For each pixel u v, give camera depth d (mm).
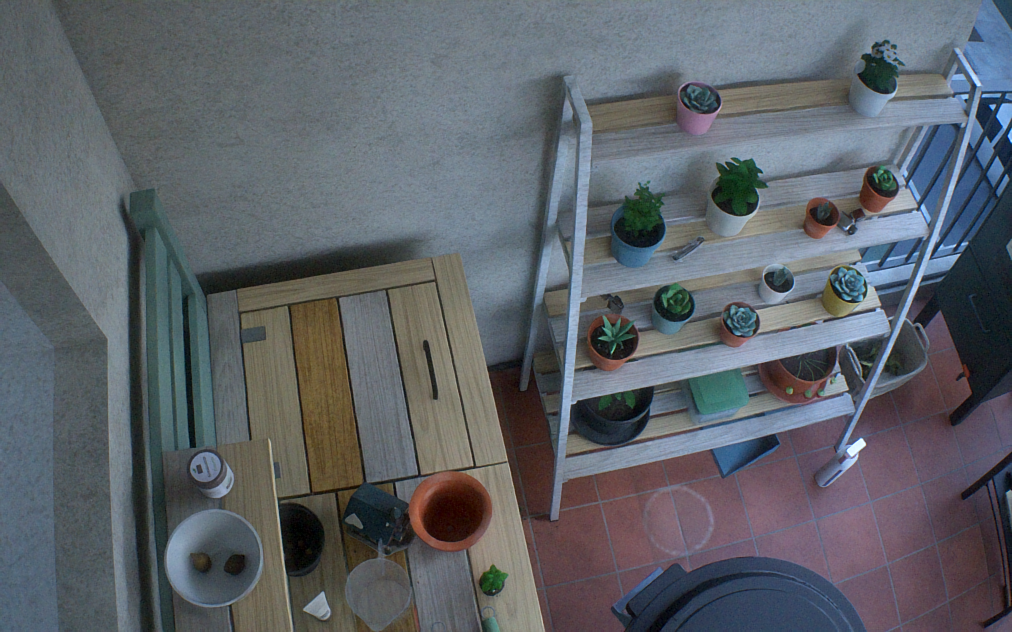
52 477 1122
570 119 1507
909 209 1748
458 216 1774
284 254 1792
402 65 1387
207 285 1844
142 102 1359
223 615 1099
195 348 1561
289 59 1337
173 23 1232
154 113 1385
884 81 1415
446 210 1750
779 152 1743
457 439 1544
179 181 1542
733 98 1503
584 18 1350
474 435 1545
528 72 1443
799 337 1956
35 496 1109
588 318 2018
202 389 1533
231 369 1638
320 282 1721
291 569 1437
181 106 1383
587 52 1419
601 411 2117
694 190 1821
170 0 1194
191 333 1577
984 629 1962
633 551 2243
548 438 2422
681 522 2272
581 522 2295
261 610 1100
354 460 1535
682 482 2328
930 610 2044
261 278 1854
